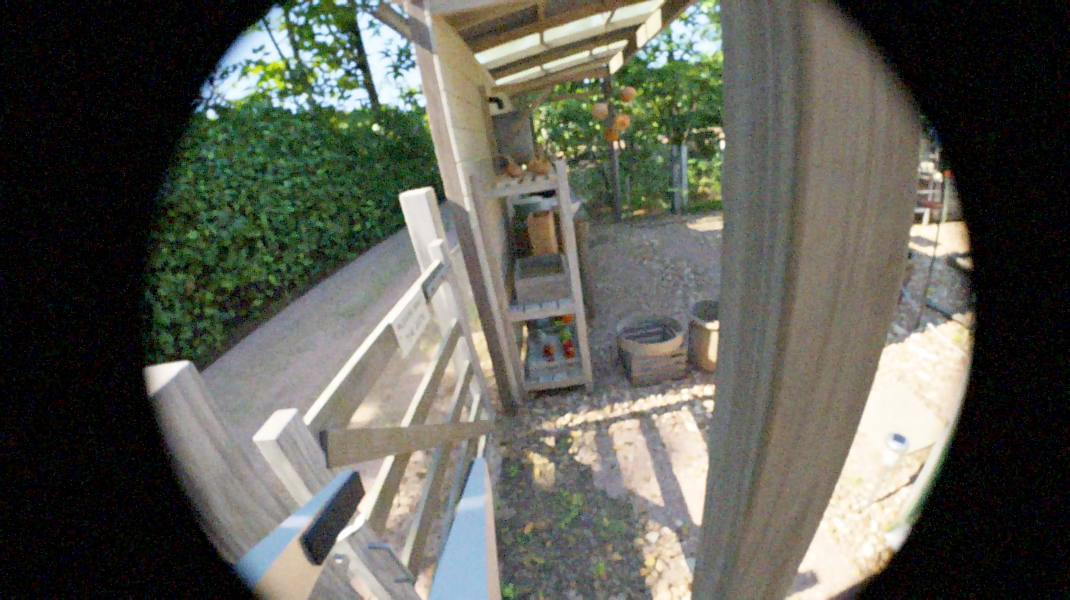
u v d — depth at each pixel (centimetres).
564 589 122.2
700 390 211.2
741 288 14.4
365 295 446.5
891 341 216.4
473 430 149.9
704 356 217.1
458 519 8.8
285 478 54.1
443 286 150.8
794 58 8.7
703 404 198.1
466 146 169.2
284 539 8.2
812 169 9.7
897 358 198.6
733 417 16.8
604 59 453.6
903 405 166.1
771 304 12.3
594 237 552.0
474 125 197.0
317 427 61.8
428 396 114.4
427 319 121.0
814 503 16.3
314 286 511.6
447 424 121.9
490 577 7.3
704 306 233.9
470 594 6.5
